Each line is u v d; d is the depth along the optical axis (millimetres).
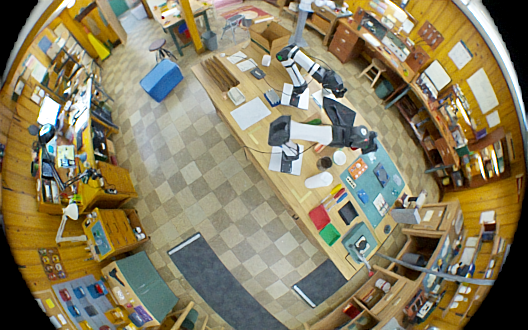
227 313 1343
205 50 2433
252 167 1886
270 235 1675
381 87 2079
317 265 1567
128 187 1599
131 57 2480
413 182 1859
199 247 1601
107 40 2366
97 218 945
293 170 965
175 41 2041
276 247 1636
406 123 2159
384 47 1601
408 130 2121
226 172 1861
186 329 1161
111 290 730
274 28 1141
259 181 1843
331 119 1075
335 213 906
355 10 1835
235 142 1965
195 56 2390
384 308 758
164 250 1558
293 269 1557
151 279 1223
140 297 875
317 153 1011
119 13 3431
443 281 559
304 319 1320
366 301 1134
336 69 2381
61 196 750
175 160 1882
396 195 929
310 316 1333
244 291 1459
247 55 1238
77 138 1116
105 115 1761
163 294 1183
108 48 2540
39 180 432
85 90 1333
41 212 418
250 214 1737
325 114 1093
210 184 1817
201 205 1746
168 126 2009
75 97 1294
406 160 1961
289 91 1123
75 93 1366
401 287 831
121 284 846
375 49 1655
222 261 1569
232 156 1916
